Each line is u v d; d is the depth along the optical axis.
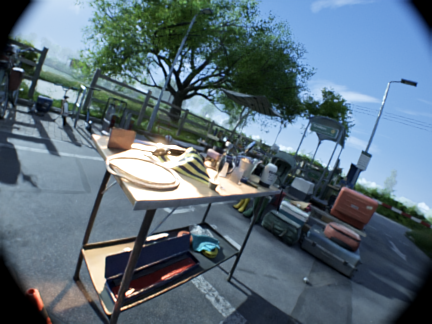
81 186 1.451
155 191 0.400
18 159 1.278
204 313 0.822
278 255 1.691
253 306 0.973
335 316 1.028
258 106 5.850
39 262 0.651
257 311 0.941
